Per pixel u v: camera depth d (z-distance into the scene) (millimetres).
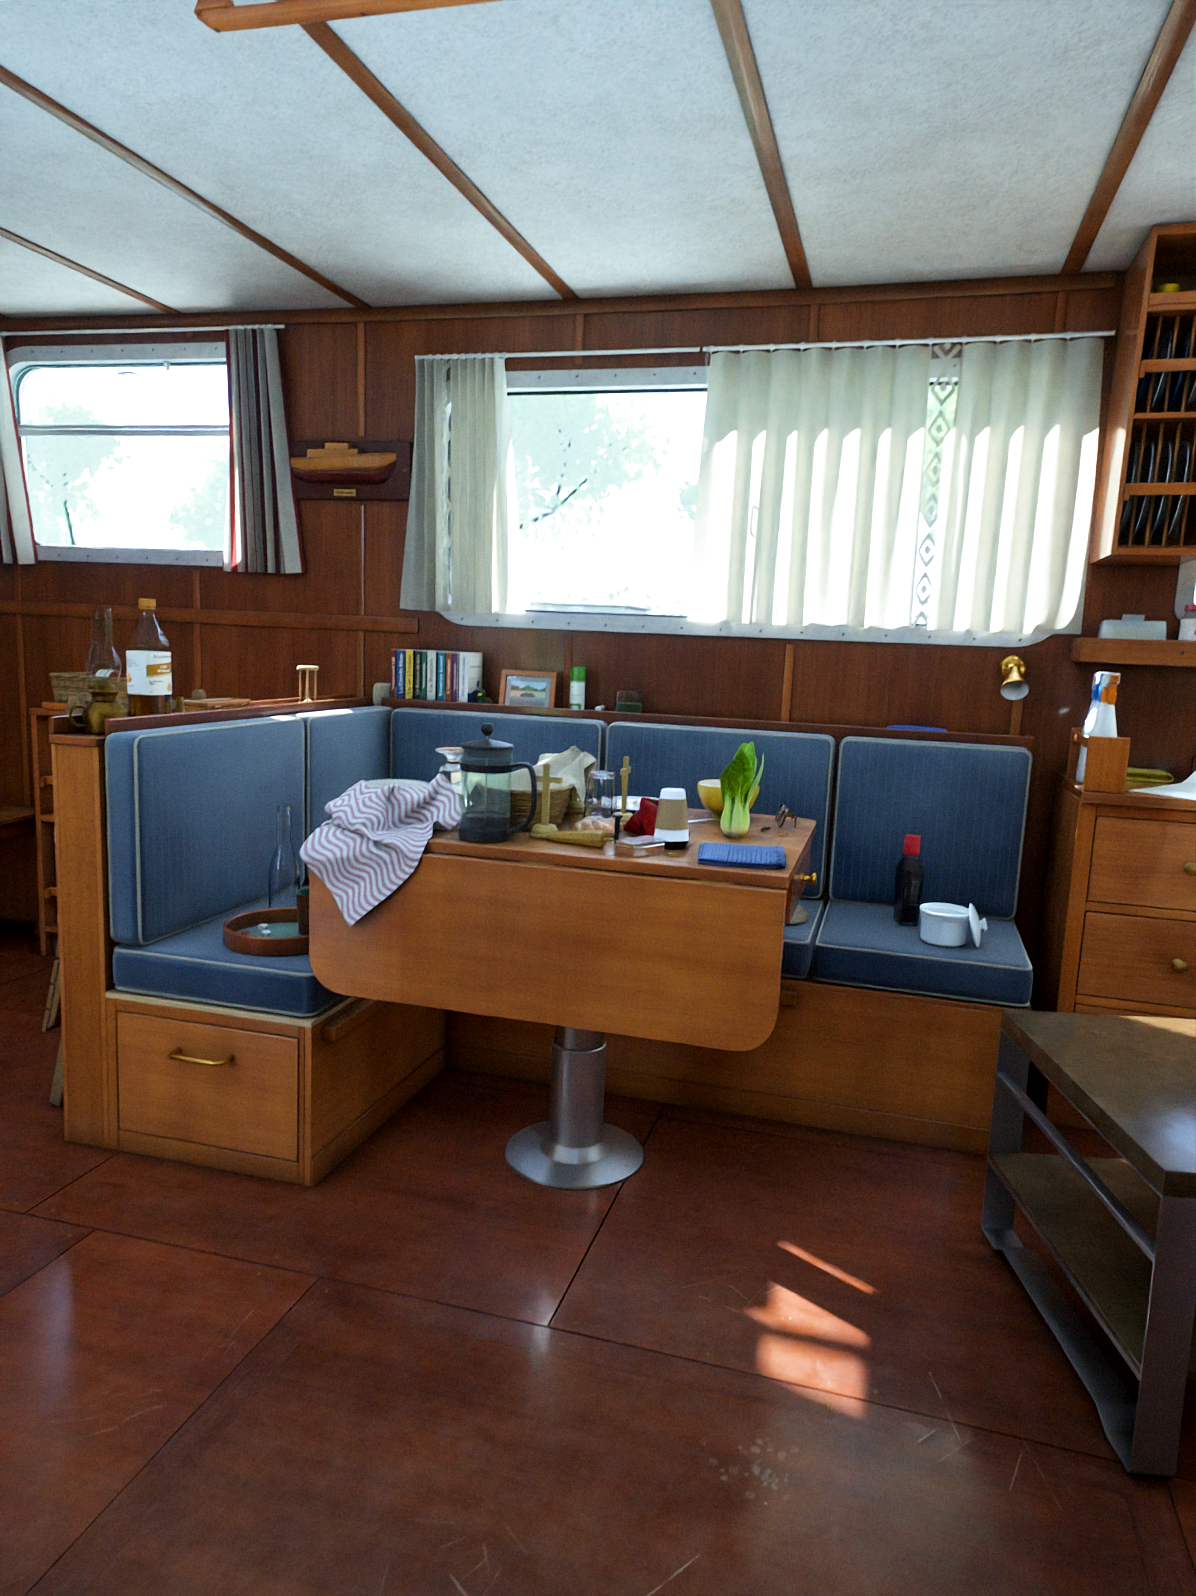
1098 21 1597
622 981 1834
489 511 3054
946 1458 1477
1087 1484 1447
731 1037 1794
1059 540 2681
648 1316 1746
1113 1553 1342
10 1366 1583
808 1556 1312
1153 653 2543
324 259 2737
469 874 1886
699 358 2887
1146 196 2181
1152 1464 1456
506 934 1882
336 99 1913
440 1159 2227
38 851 3400
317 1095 2093
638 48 1705
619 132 1983
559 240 2527
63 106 2000
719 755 2793
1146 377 2399
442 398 3016
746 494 2849
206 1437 1459
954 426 2713
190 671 3460
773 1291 1827
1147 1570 1321
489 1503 1367
